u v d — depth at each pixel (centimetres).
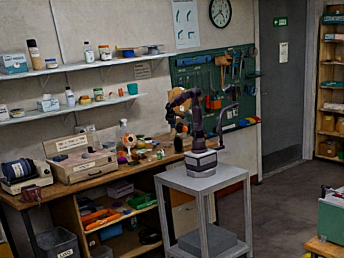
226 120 482.9
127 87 376.9
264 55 509.7
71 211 330.4
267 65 518.3
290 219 458.3
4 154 335.4
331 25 547.5
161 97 417.4
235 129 483.2
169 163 367.7
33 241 305.7
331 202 254.3
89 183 317.9
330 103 580.8
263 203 497.4
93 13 348.4
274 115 555.5
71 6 335.3
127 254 376.8
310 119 593.5
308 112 590.9
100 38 358.7
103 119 383.1
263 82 522.7
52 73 341.1
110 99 364.5
